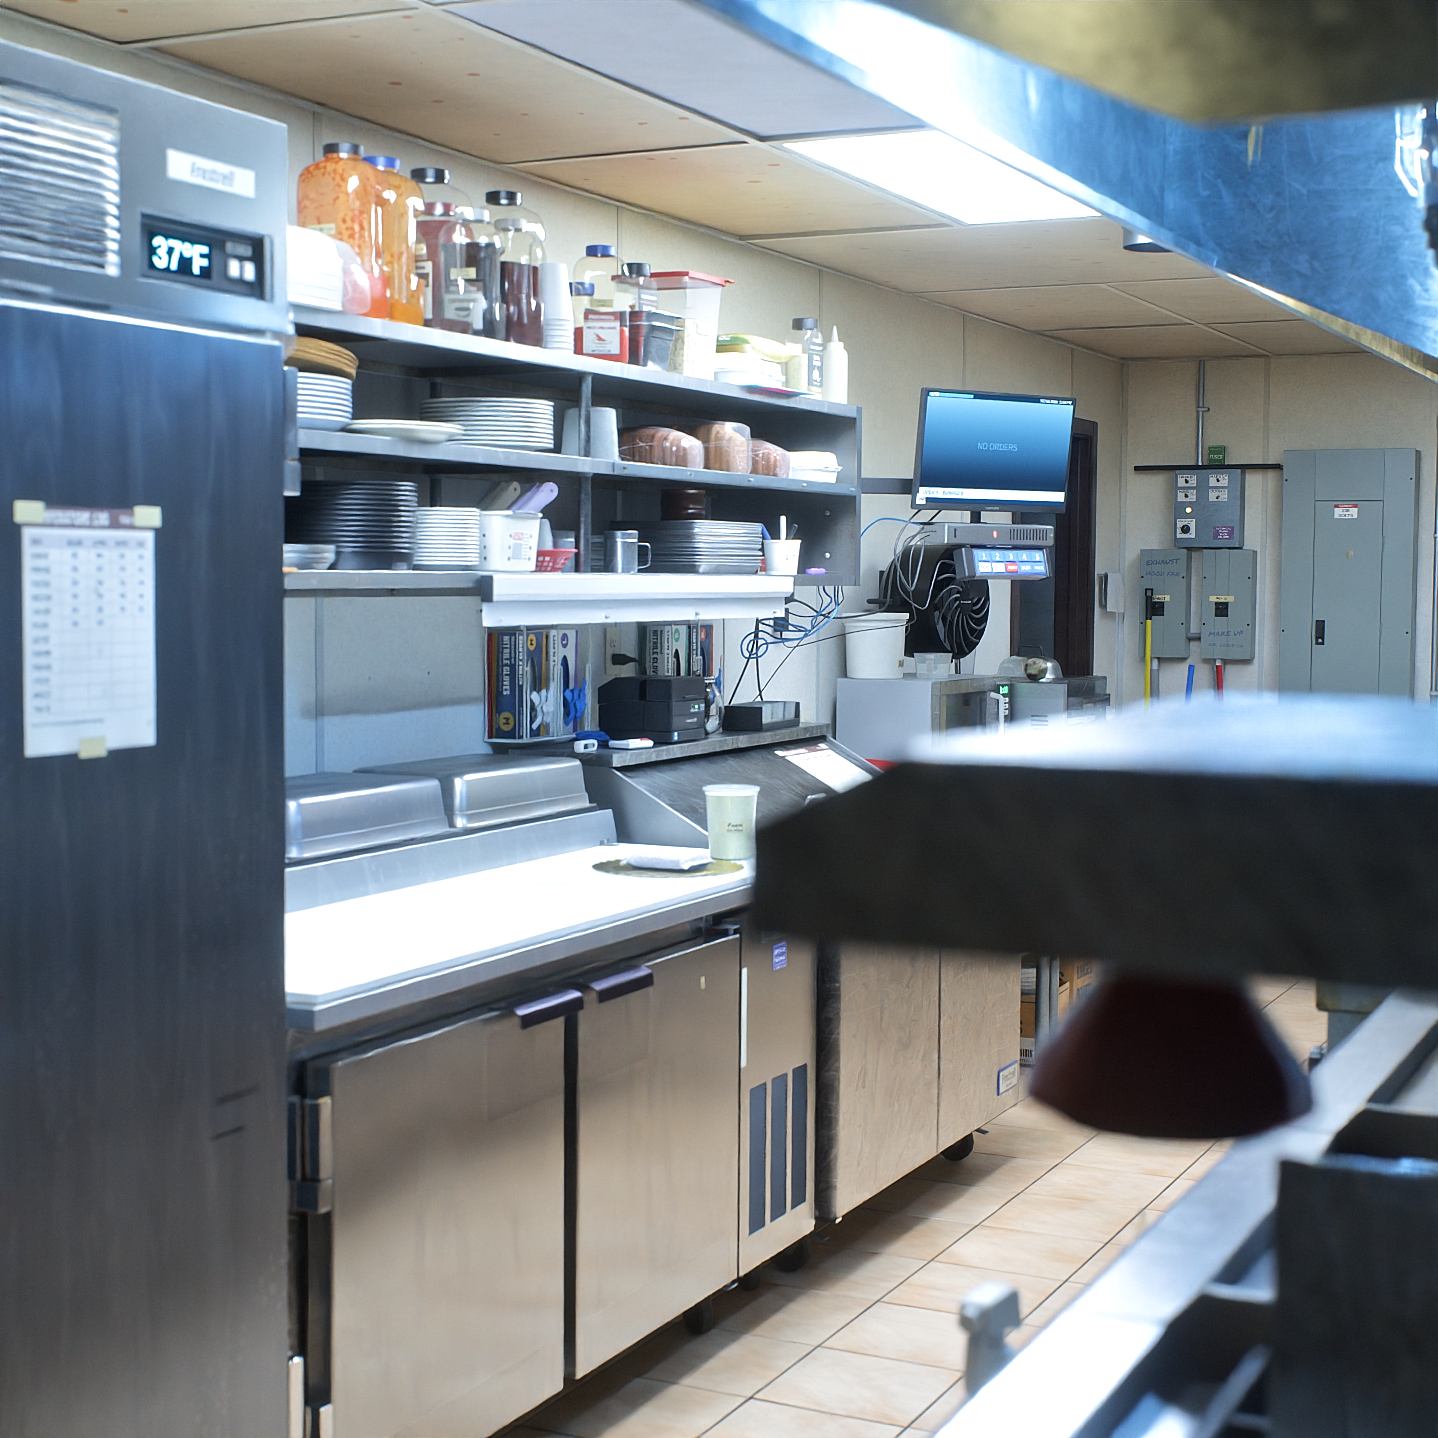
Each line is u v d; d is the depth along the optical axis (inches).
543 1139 142.90
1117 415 366.45
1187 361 363.58
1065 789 29.07
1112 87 47.29
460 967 132.84
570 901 154.73
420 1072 129.96
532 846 176.78
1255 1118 34.77
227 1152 112.17
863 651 258.90
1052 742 31.58
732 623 239.66
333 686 175.73
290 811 151.32
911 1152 198.19
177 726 107.67
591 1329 149.42
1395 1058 97.86
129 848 104.89
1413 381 348.16
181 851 108.24
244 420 111.45
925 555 268.65
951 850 29.81
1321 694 351.03
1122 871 28.79
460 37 148.54
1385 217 140.37
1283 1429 44.58
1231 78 46.19
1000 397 241.36
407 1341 129.67
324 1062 122.86
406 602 184.40
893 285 272.64
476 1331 136.42
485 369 181.27
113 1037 104.34
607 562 185.81
